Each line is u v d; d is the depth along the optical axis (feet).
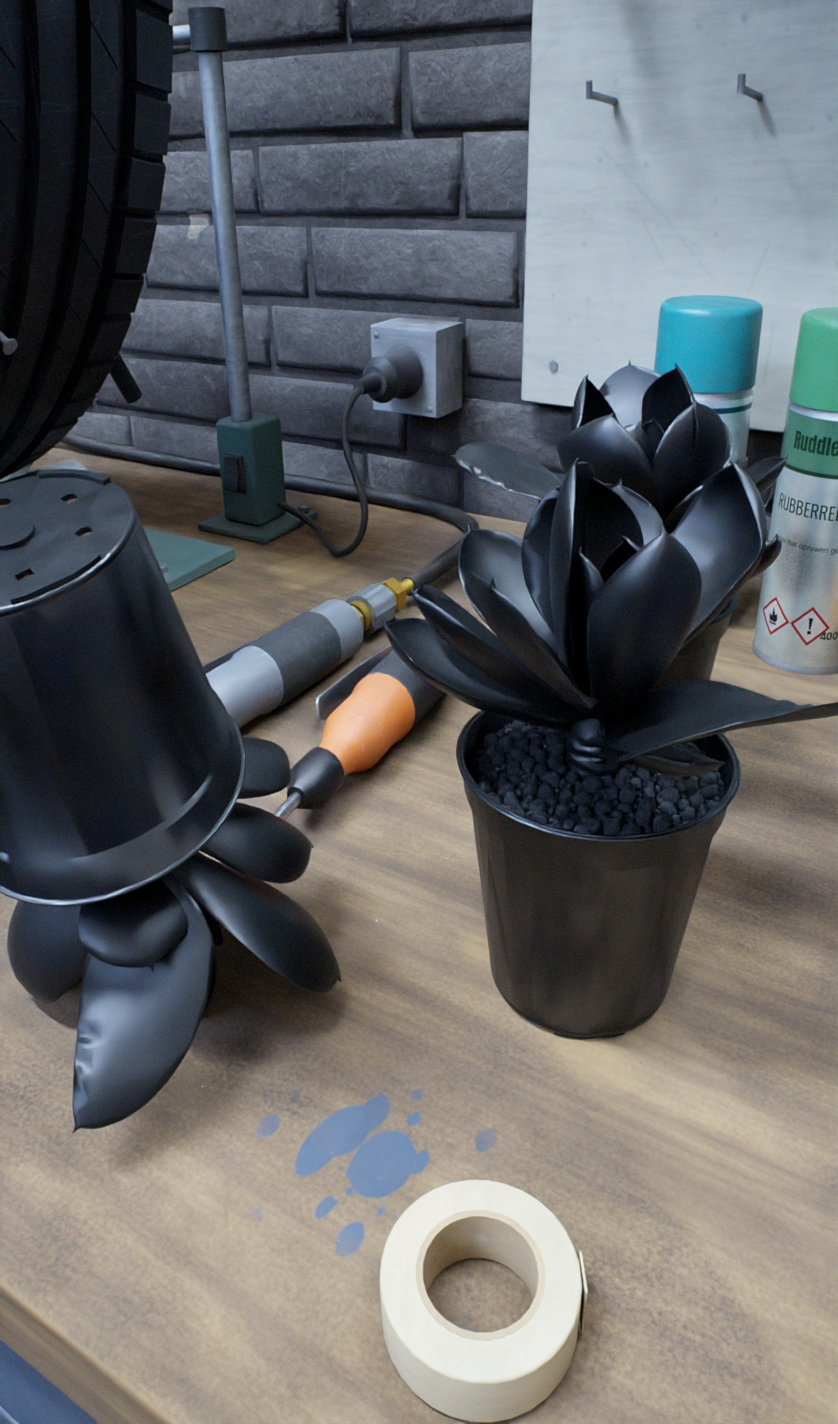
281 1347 0.928
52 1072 1.215
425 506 2.962
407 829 1.634
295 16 2.717
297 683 1.950
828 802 1.672
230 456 2.793
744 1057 1.213
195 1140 1.128
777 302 2.305
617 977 1.180
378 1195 1.060
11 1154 1.115
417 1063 1.219
